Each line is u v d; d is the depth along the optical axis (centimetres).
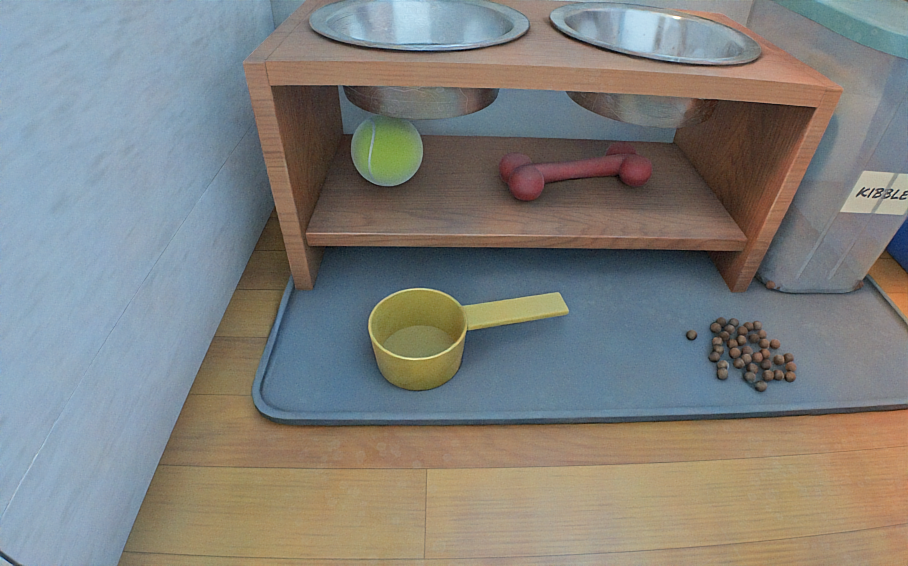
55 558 21.8
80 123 24.0
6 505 19.1
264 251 48.8
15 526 19.5
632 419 35.2
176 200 34.1
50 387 22.2
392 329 40.0
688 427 35.4
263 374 36.3
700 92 33.4
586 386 37.5
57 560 21.9
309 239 41.7
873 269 50.7
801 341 41.7
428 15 45.7
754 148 42.2
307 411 34.9
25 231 20.7
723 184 47.4
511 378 37.8
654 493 31.6
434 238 42.1
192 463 31.8
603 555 28.6
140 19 28.6
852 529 29.6
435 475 32.1
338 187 46.9
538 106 59.1
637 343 41.0
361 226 42.3
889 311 45.0
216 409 35.0
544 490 31.6
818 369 39.4
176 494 30.1
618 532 29.6
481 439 34.2
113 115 26.7
